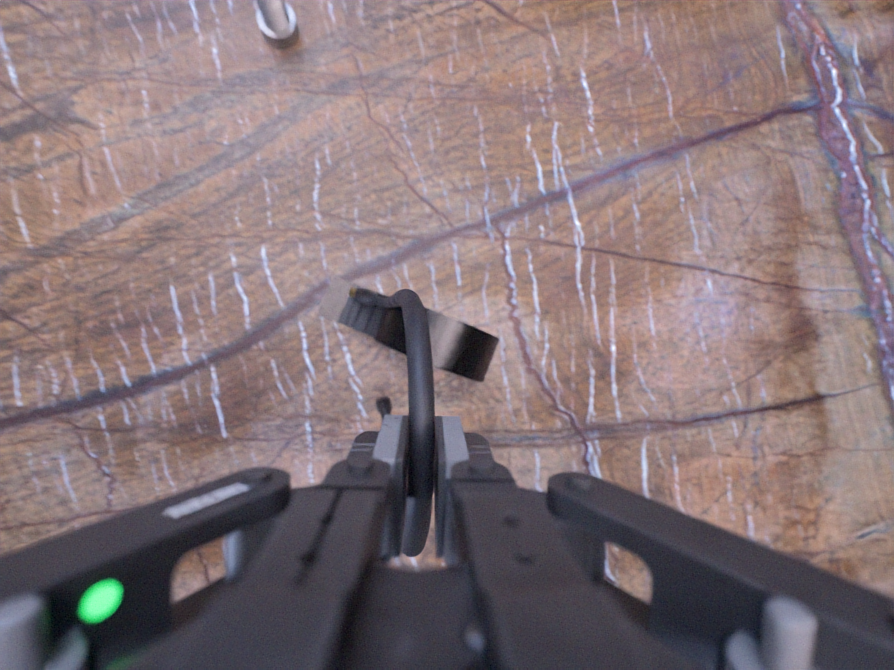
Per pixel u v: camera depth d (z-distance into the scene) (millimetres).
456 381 449
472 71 441
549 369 462
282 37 396
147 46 399
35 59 387
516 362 457
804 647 57
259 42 412
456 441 118
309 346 427
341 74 423
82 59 392
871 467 522
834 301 507
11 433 394
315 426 431
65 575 60
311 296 426
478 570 56
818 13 493
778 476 504
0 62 383
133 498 410
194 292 411
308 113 420
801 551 512
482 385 452
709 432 490
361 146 428
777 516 506
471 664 50
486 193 447
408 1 430
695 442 488
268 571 55
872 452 521
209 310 414
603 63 459
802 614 58
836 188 503
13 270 390
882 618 58
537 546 62
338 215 427
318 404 430
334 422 433
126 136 399
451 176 441
